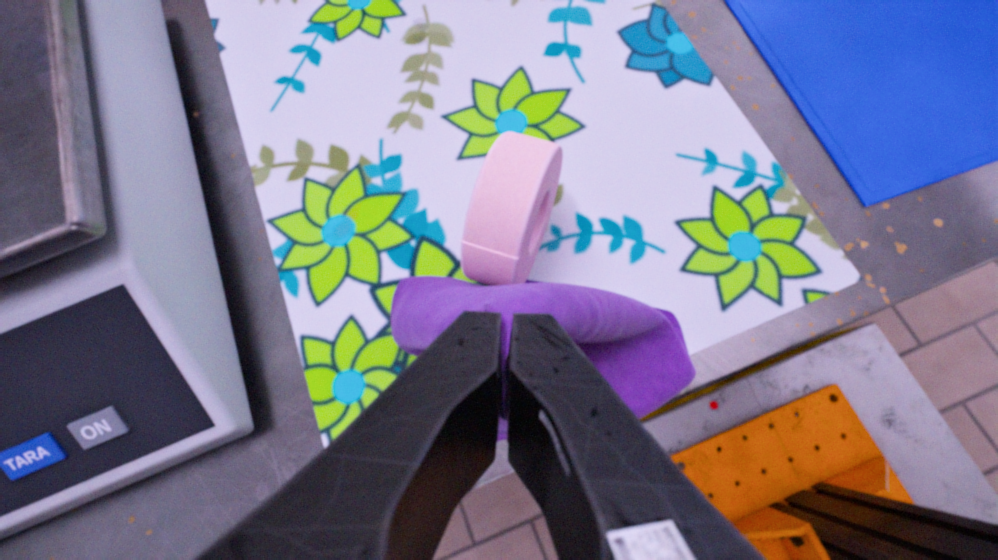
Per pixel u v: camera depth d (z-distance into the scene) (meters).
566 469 0.062
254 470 0.206
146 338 0.174
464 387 0.073
